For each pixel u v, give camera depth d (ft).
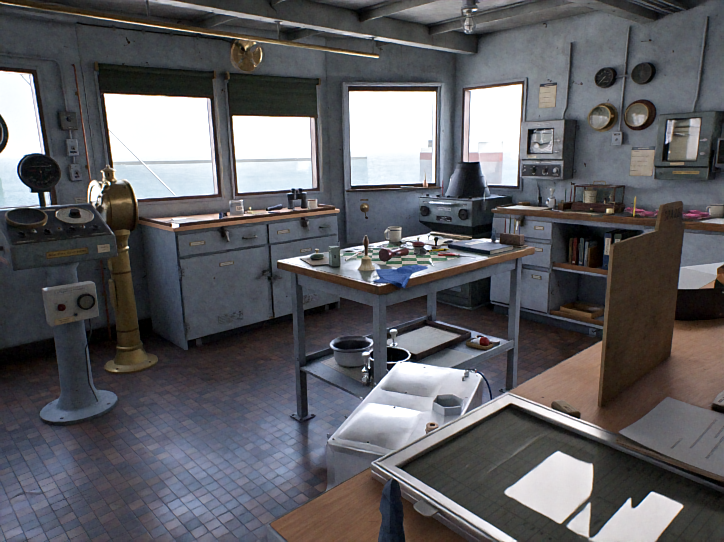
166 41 13.397
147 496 7.478
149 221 13.115
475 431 2.571
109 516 7.101
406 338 10.468
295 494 7.434
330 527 1.969
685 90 12.313
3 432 9.305
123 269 11.482
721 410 2.789
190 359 12.297
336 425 9.240
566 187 14.692
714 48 11.810
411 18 13.687
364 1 12.034
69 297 9.211
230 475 7.898
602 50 13.477
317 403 10.048
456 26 13.909
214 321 13.179
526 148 14.700
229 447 8.635
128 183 11.207
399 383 4.438
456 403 4.080
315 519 2.013
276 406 9.964
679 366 3.333
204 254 12.806
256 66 14.759
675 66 12.386
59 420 9.491
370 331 13.928
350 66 16.079
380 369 7.709
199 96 13.929
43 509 7.286
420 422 3.811
